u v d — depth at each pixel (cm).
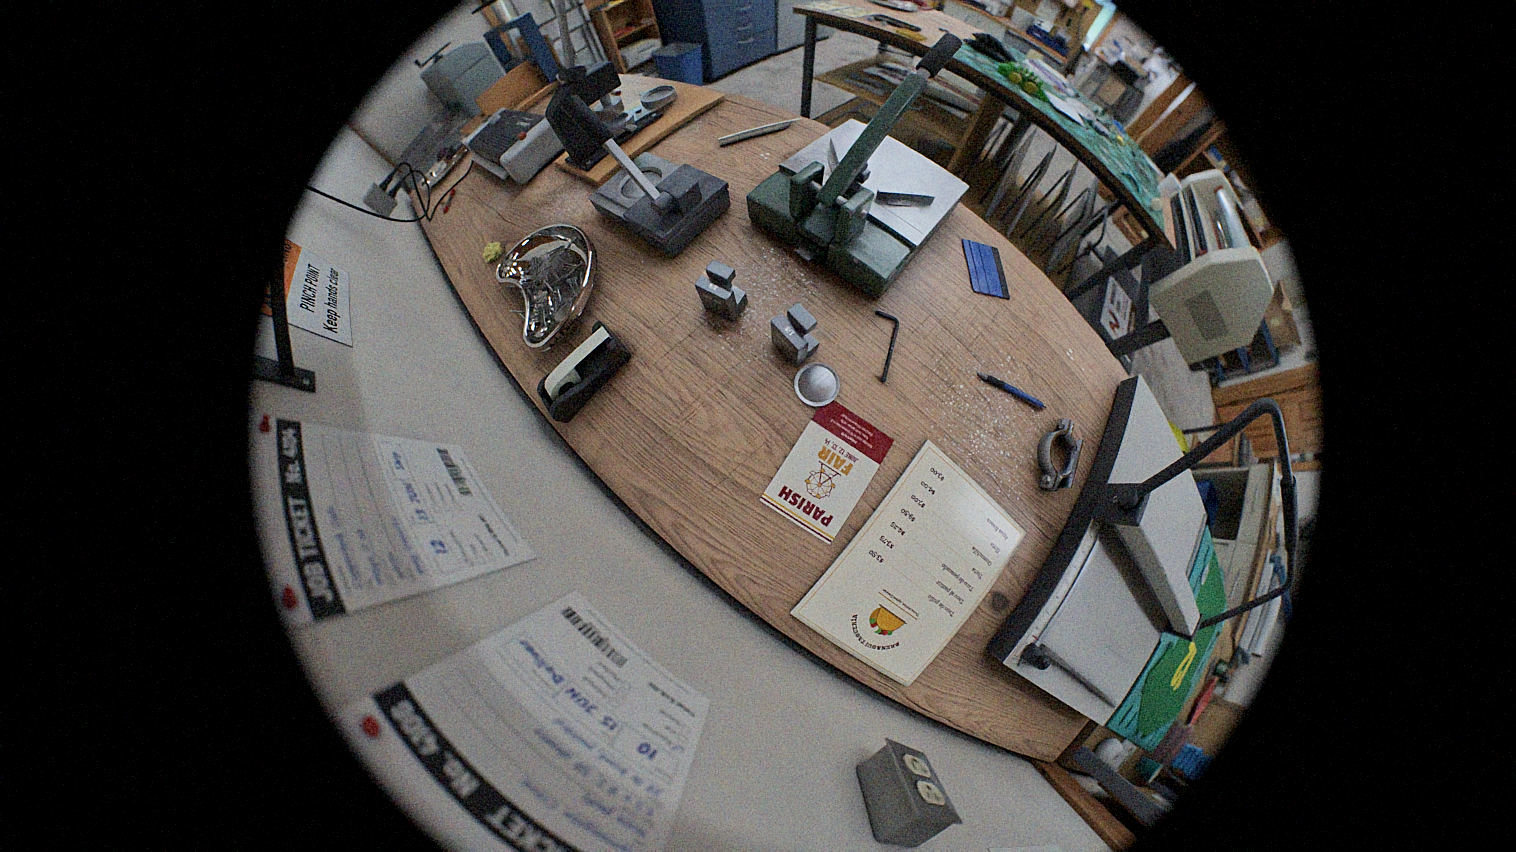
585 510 35.0
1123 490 29.4
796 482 41.2
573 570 24.4
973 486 40.7
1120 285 121.1
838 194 33.0
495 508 21.4
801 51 167.3
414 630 7.7
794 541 40.7
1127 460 35.7
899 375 43.0
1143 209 53.8
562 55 62.0
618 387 42.6
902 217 38.1
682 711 18.4
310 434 5.9
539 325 41.9
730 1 92.4
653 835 7.4
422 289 33.6
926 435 42.2
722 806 11.6
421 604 9.2
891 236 38.6
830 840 11.4
